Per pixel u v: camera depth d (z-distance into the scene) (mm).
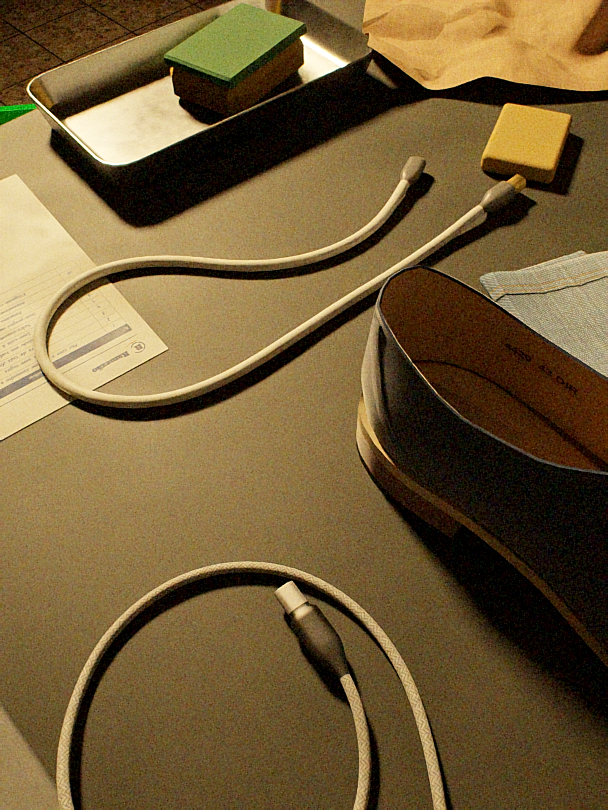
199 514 382
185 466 399
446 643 340
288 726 321
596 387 327
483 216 510
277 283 478
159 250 499
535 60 596
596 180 530
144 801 306
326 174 542
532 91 597
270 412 419
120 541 374
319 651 328
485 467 314
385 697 327
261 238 503
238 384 431
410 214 514
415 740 316
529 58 597
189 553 370
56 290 478
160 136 567
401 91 601
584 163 541
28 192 537
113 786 309
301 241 500
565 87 583
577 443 364
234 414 418
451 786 306
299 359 441
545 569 323
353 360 439
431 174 538
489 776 308
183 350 447
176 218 517
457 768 310
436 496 349
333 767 311
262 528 377
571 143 556
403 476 358
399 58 591
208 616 350
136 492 391
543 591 336
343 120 580
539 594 353
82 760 315
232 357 443
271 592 357
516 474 306
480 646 339
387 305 348
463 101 591
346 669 325
